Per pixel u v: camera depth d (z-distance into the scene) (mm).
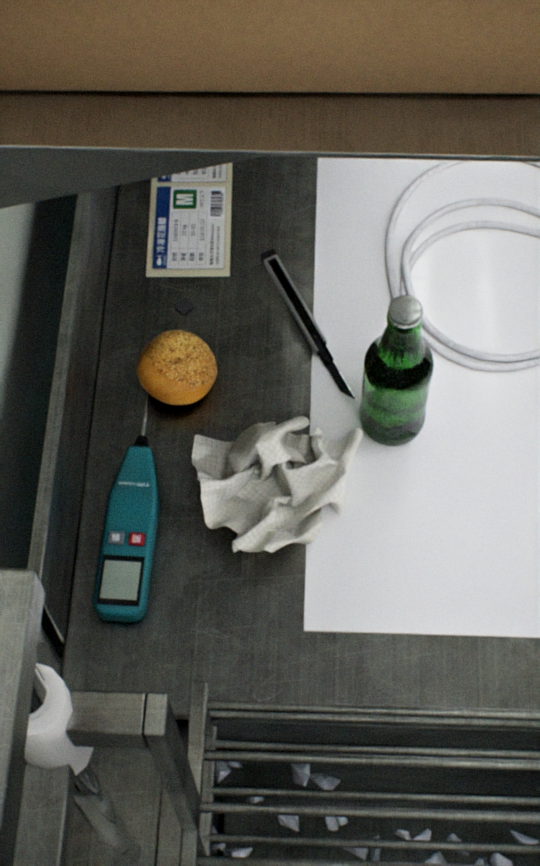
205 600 1123
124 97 599
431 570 1130
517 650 1100
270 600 1123
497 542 1142
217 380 1223
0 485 1124
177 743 761
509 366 1215
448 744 1157
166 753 728
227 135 588
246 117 593
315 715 1076
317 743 1065
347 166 1333
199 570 1136
